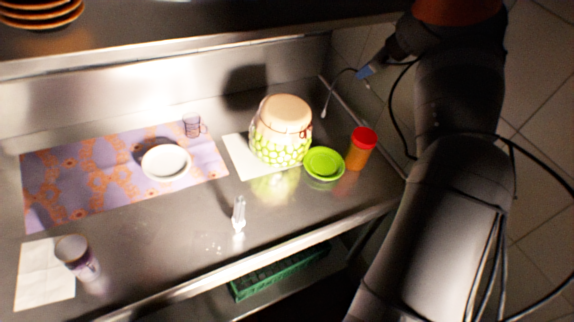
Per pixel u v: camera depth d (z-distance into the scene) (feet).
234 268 3.028
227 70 4.253
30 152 3.517
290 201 3.630
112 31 2.241
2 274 2.758
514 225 3.105
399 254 1.338
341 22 2.851
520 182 2.948
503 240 1.258
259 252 3.217
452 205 1.259
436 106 1.728
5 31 2.078
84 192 3.324
